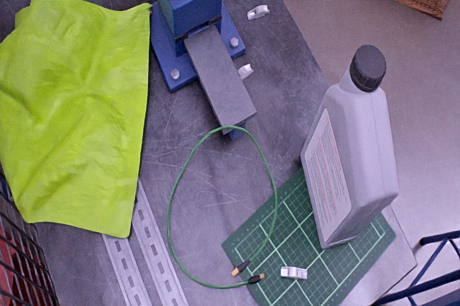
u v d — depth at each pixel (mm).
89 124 697
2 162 711
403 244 702
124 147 708
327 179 614
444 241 1332
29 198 662
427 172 1629
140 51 751
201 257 676
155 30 779
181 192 706
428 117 1704
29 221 668
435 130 1689
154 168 715
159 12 764
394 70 1760
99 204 669
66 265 656
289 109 763
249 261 670
